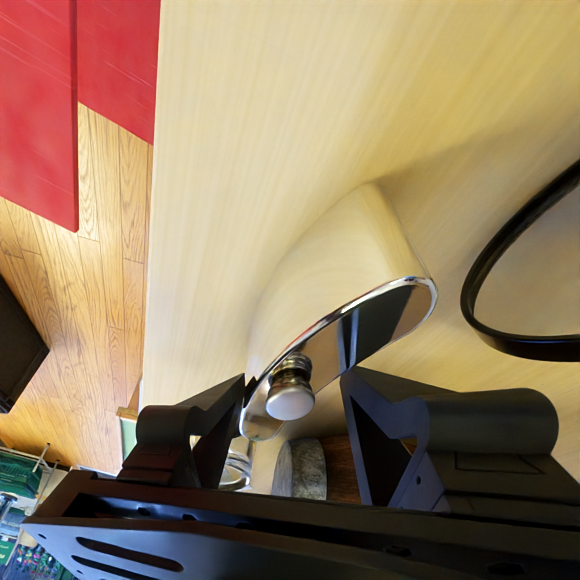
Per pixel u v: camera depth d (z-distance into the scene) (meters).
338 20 0.085
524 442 0.052
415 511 0.053
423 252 0.129
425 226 0.121
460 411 0.055
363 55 0.089
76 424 1.874
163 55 0.098
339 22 0.085
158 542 0.052
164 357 0.221
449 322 0.153
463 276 0.134
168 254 0.154
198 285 0.165
